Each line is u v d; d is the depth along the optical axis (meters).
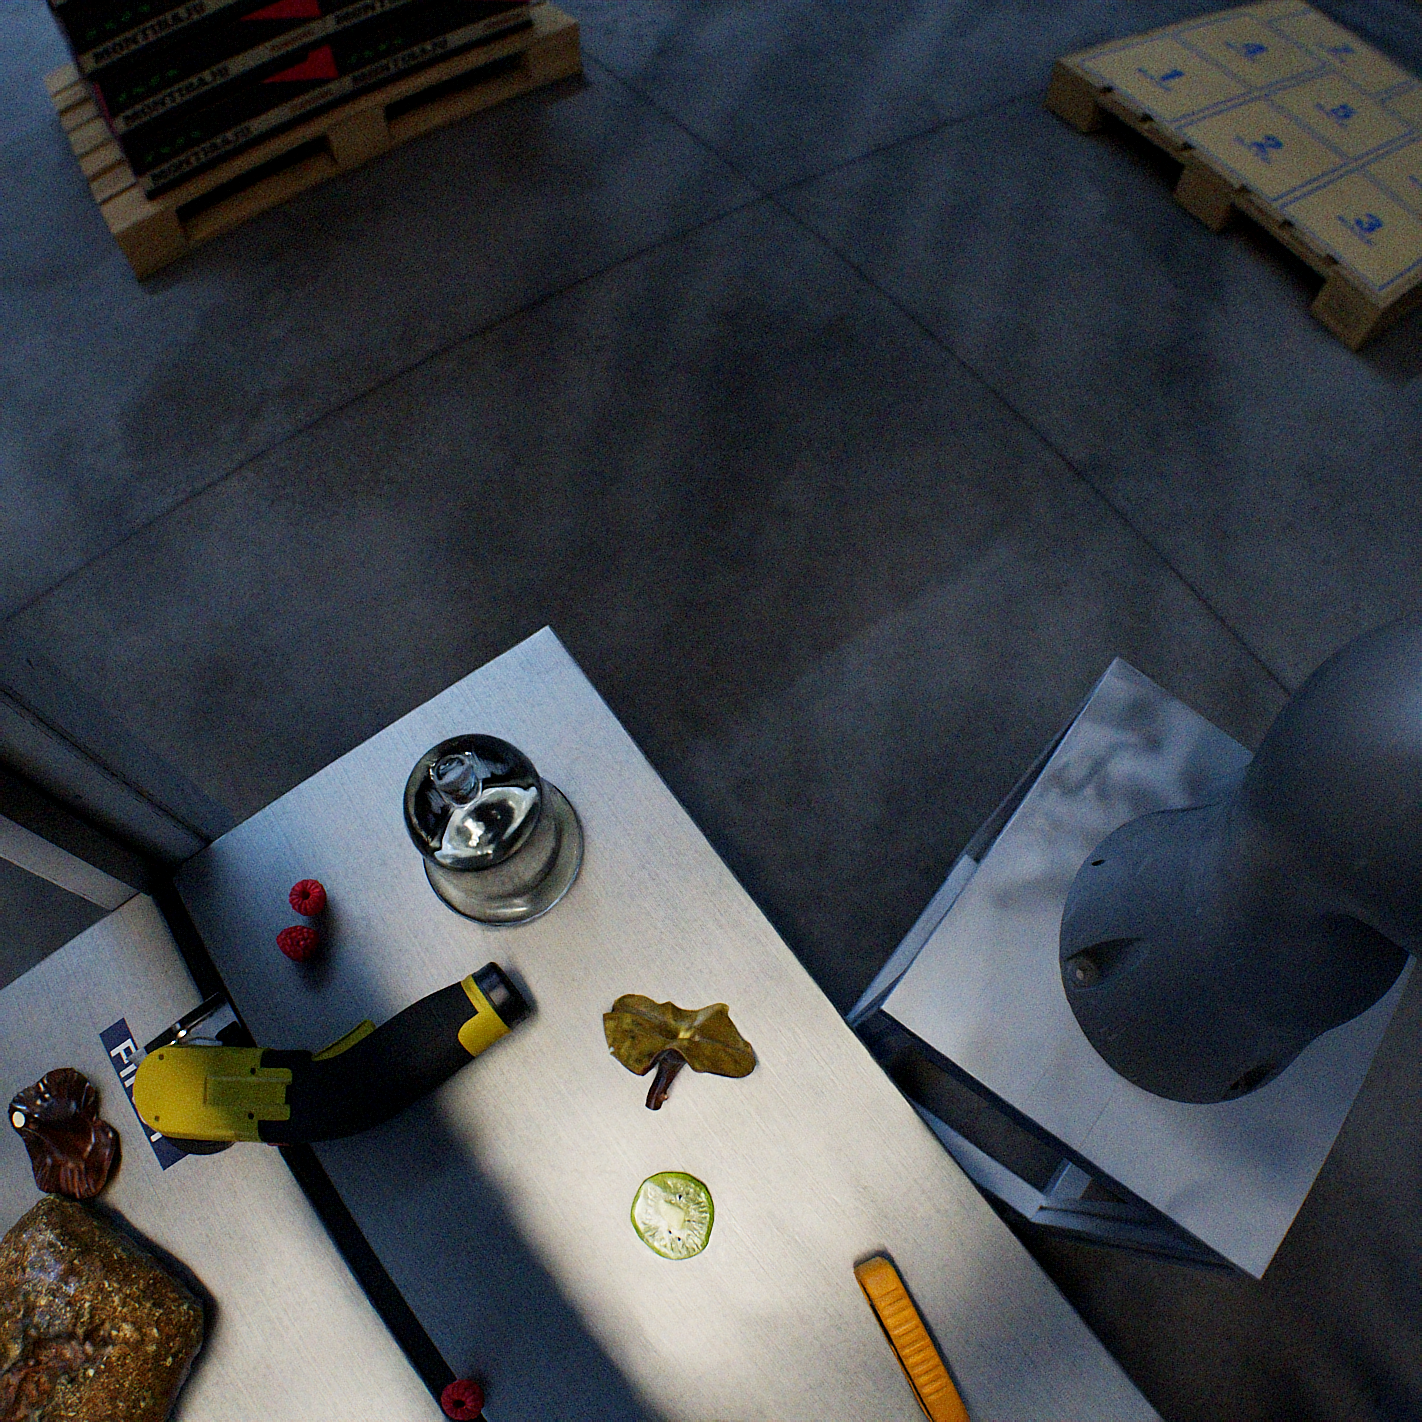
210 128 1.812
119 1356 0.427
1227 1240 0.663
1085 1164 0.702
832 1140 0.557
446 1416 0.484
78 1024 0.565
